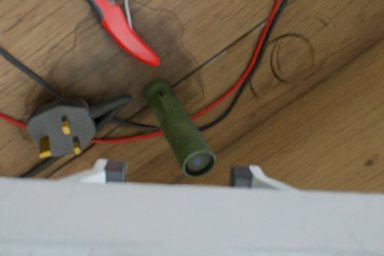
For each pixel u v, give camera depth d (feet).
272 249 0.305
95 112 0.960
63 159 1.094
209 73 1.106
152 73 1.036
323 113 1.187
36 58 0.898
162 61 1.025
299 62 1.209
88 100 1.013
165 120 0.887
